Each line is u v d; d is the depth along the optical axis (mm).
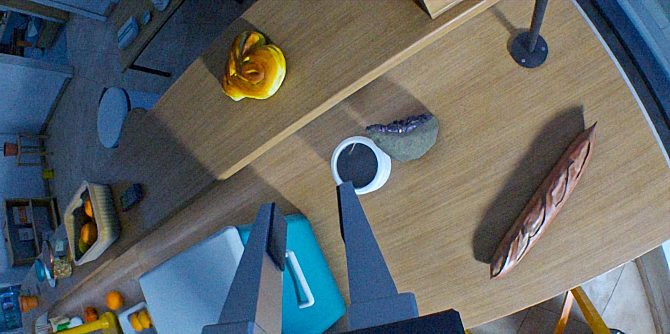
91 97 3222
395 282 649
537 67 516
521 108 533
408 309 98
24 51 5349
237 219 859
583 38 470
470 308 573
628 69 717
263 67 567
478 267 569
